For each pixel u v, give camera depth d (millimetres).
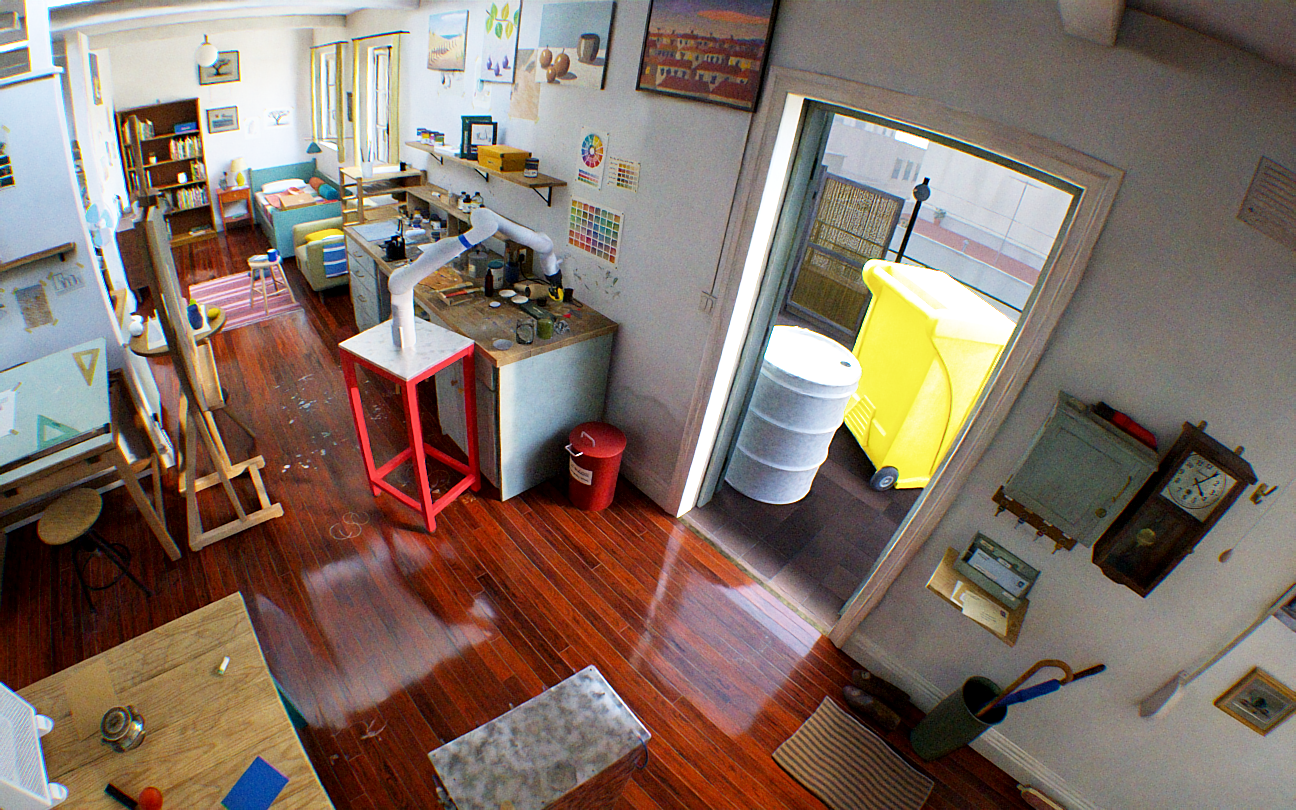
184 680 955
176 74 4069
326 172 5779
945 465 1628
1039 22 958
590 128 2285
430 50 3044
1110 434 1111
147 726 825
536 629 2114
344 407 3083
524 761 974
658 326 2428
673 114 1941
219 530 2065
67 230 1470
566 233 2680
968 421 1670
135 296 3769
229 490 2014
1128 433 1095
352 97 4132
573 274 2752
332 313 4052
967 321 2483
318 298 4245
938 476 1659
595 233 2513
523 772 953
